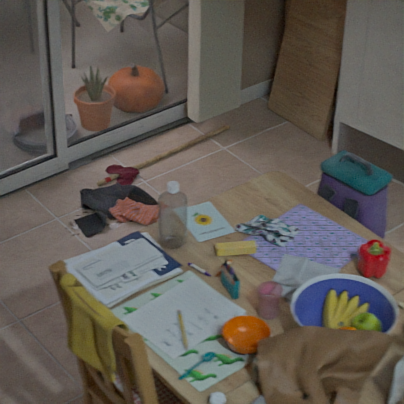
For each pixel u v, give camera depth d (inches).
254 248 117.90
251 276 115.40
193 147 191.15
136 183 181.16
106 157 187.89
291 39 193.77
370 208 126.28
